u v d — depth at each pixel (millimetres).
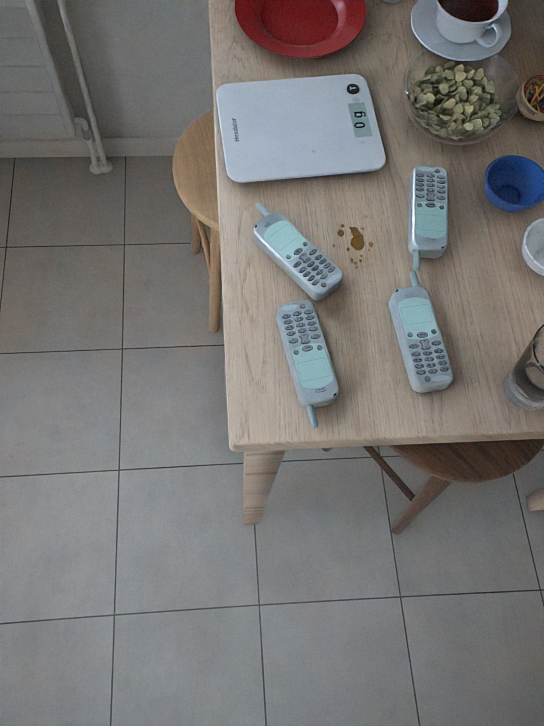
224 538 1438
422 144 938
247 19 999
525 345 816
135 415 1543
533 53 1015
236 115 924
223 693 1320
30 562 1405
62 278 1683
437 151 934
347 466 1513
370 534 1454
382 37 1019
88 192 1793
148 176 1823
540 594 1418
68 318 1639
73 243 1727
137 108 1706
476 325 825
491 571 1433
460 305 836
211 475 1493
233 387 780
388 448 1534
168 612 1375
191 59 1577
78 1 1427
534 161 933
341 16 1021
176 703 1310
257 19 1008
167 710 1305
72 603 1376
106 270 1698
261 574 1411
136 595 1386
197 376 1589
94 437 1519
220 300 1516
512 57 1011
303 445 767
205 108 1719
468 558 1442
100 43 1524
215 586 1398
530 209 899
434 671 1351
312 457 1518
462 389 790
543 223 854
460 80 947
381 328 819
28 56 1456
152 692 1316
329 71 988
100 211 1770
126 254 1720
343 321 821
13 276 1680
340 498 1483
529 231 845
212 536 1439
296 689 1327
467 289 846
